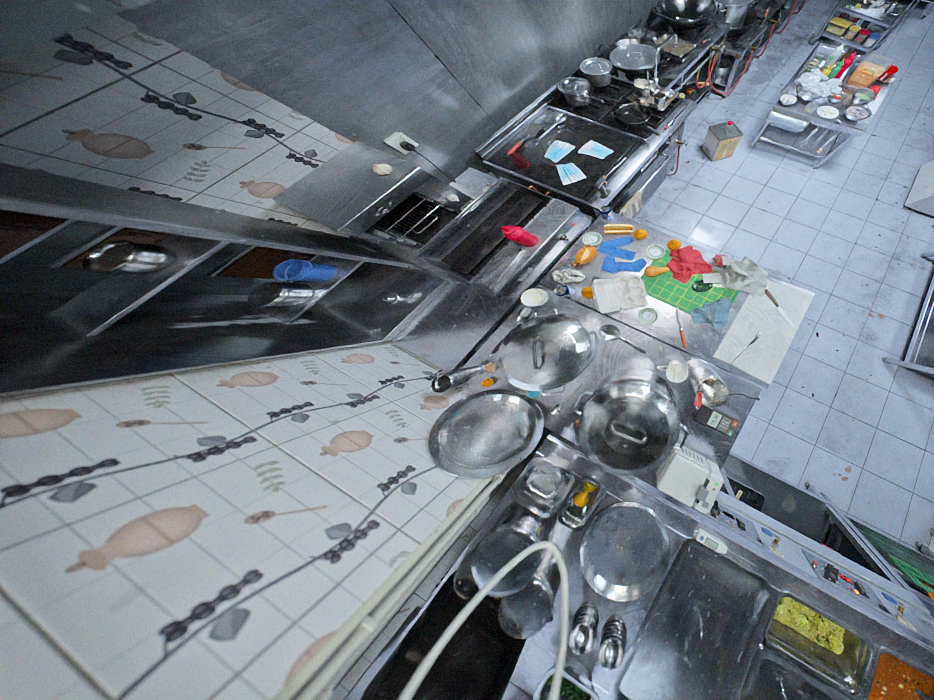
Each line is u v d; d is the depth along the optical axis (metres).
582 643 0.739
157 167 0.731
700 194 2.400
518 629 0.709
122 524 0.394
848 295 2.069
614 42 1.850
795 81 2.106
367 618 0.423
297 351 0.826
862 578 0.978
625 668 0.765
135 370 0.573
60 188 0.554
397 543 0.508
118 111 0.645
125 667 0.300
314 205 0.901
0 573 0.321
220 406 0.609
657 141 1.533
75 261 0.661
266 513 0.471
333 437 0.651
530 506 0.822
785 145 2.390
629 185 1.644
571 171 1.444
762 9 2.464
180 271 0.656
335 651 0.399
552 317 0.973
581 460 0.946
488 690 0.697
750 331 1.119
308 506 0.505
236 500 0.470
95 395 0.529
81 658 0.295
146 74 0.646
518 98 1.536
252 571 0.403
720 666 0.770
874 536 1.423
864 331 1.970
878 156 2.571
